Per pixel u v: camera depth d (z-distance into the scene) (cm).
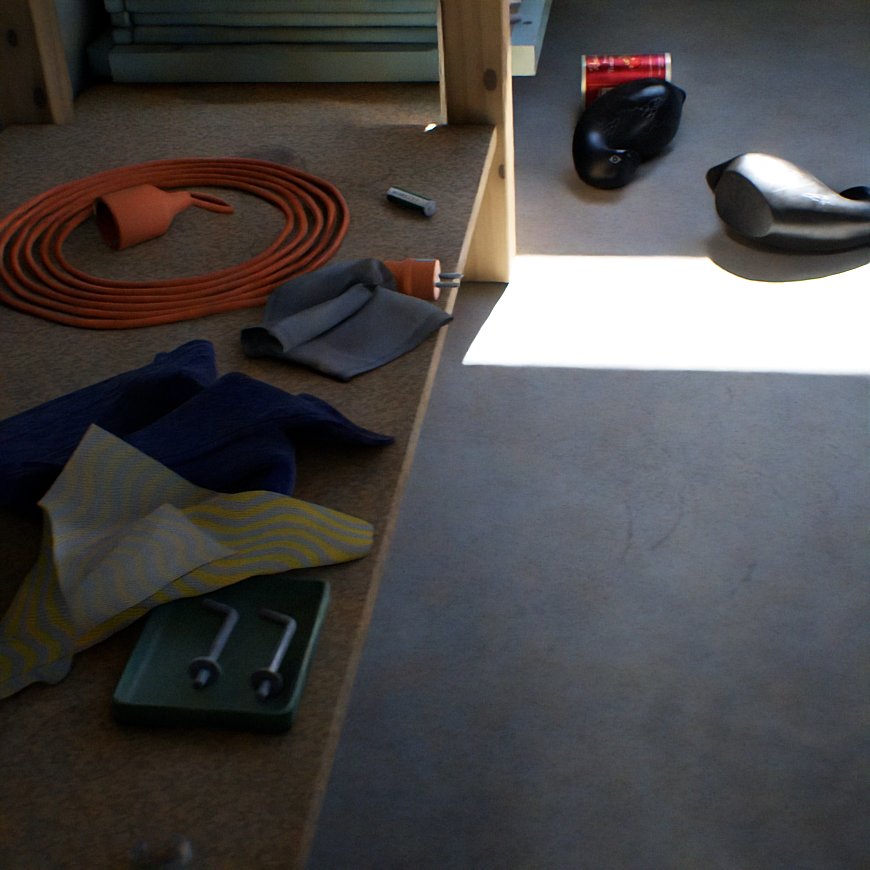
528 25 180.0
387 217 133.6
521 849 95.9
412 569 120.4
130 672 83.5
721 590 116.1
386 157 144.9
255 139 150.6
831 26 222.1
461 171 141.1
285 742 79.9
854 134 188.3
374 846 96.8
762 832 96.0
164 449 99.2
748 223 161.2
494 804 99.2
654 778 100.3
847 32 219.5
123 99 179.1
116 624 86.5
